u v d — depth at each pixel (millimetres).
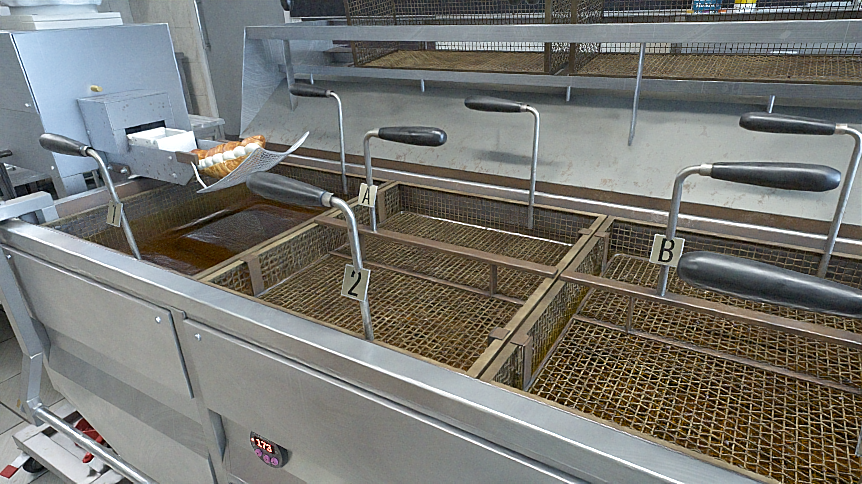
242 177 1022
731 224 878
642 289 711
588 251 839
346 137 1305
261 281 878
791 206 846
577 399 627
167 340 796
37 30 1102
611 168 998
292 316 669
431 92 1294
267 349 679
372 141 1265
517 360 661
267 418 726
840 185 839
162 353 821
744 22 849
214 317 707
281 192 591
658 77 1028
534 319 672
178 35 4269
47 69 1103
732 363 678
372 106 1339
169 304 759
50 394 1939
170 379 841
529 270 778
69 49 1130
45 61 1098
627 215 959
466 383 542
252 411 741
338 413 632
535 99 1164
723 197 892
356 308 828
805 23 811
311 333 634
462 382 544
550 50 1114
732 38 864
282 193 591
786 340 714
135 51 1243
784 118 775
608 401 622
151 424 956
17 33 1051
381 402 583
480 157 1122
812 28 809
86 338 959
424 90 1307
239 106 4211
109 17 1211
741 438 566
